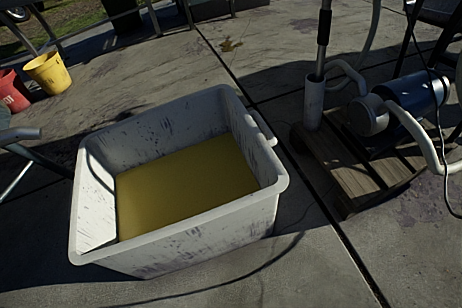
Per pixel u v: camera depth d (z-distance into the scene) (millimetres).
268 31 1640
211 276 639
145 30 2146
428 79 628
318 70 665
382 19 1632
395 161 682
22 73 2198
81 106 1386
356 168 694
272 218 591
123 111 1246
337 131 818
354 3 1938
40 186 977
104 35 2385
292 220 717
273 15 1866
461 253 544
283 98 1102
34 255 740
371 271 568
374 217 669
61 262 711
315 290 569
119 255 458
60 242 765
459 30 822
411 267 548
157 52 1695
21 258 738
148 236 429
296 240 673
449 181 687
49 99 1579
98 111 1300
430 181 700
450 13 824
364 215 681
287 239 680
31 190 970
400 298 507
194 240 522
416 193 687
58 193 929
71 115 1340
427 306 485
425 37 1368
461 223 593
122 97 1348
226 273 640
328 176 796
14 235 811
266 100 1117
